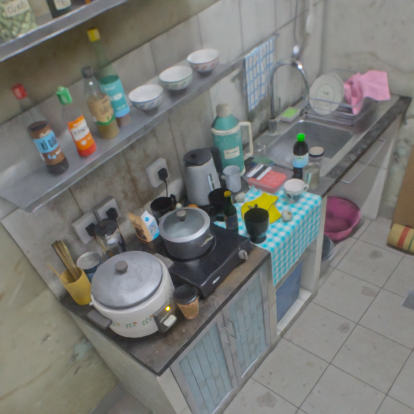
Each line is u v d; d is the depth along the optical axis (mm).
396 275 2319
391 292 2250
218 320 1462
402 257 2398
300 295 2246
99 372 1872
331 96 1934
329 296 2298
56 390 1696
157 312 1218
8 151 1111
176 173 1679
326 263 2295
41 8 1030
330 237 2514
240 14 1571
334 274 2395
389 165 2328
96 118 1189
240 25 1597
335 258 2474
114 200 1441
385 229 2565
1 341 1375
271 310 1846
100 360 1839
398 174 2358
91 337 1596
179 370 1394
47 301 1454
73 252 1438
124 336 1293
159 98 1261
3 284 1287
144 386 1580
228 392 1892
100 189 1410
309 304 2284
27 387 1560
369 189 2486
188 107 1570
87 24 1138
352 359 2027
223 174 1777
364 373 1970
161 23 1324
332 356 2054
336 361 2034
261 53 1694
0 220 1178
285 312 2169
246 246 1458
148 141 1486
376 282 2309
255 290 1622
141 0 1234
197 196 1638
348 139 1935
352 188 2564
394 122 2102
